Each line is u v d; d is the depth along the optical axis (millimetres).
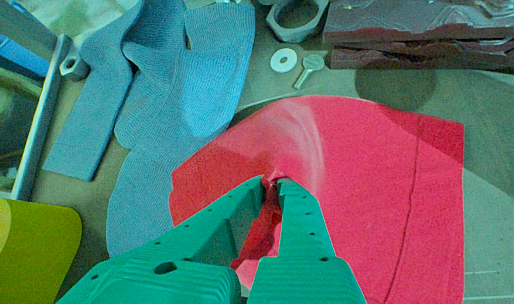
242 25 240
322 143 176
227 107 226
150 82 280
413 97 188
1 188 1222
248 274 136
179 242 75
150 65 264
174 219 171
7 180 1248
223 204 93
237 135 165
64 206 262
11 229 193
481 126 167
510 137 160
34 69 1609
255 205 105
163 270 53
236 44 248
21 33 331
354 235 158
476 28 155
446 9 165
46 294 219
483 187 156
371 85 202
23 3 2260
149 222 216
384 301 142
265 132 138
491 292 138
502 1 151
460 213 153
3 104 1326
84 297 54
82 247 236
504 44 161
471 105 174
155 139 246
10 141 1580
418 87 189
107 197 248
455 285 140
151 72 263
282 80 230
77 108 306
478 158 162
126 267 51
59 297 225
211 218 86
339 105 191
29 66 1580
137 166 239
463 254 146
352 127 183
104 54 305
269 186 104
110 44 290
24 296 204
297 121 155
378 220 161
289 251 67
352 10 194
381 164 174
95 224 241
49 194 275
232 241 88
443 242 148
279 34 234
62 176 278
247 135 153
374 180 172
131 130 263
